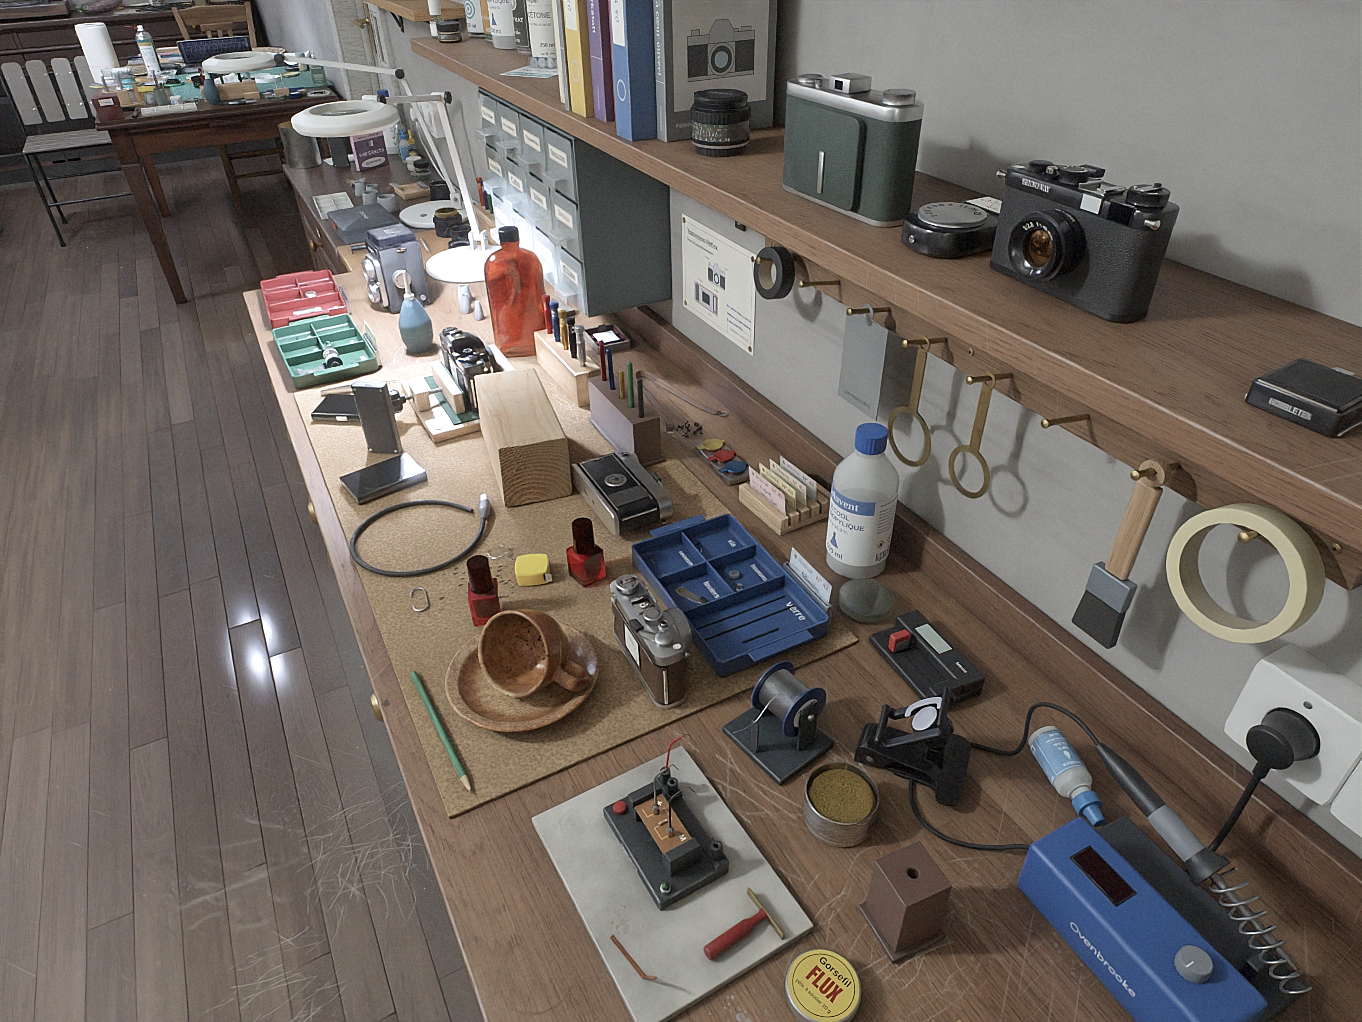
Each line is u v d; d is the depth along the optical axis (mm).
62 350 3363
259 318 1635
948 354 872
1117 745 804
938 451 954
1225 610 649
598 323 1588
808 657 896
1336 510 407
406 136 2611
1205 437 455
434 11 1614
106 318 3607
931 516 998
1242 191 593
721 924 665
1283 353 522
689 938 657
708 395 1361
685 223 1313
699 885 684
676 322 1445
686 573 988
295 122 1276
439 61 1520
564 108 1117
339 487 1164
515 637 874
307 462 1223
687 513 1103
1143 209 524
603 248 1327
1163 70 616
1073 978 635
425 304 1662
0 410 2981
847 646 912
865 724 830
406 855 1587
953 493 952
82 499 2534
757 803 761
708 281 1302
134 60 4203
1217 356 520
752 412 1257
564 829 734
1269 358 517
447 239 2038
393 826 1636
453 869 715
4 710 1883
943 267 644
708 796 758
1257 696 654
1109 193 546
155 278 3969
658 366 1444
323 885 1542
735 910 674
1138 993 593
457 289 1733
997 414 859
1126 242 535
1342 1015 610
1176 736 751
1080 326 557
